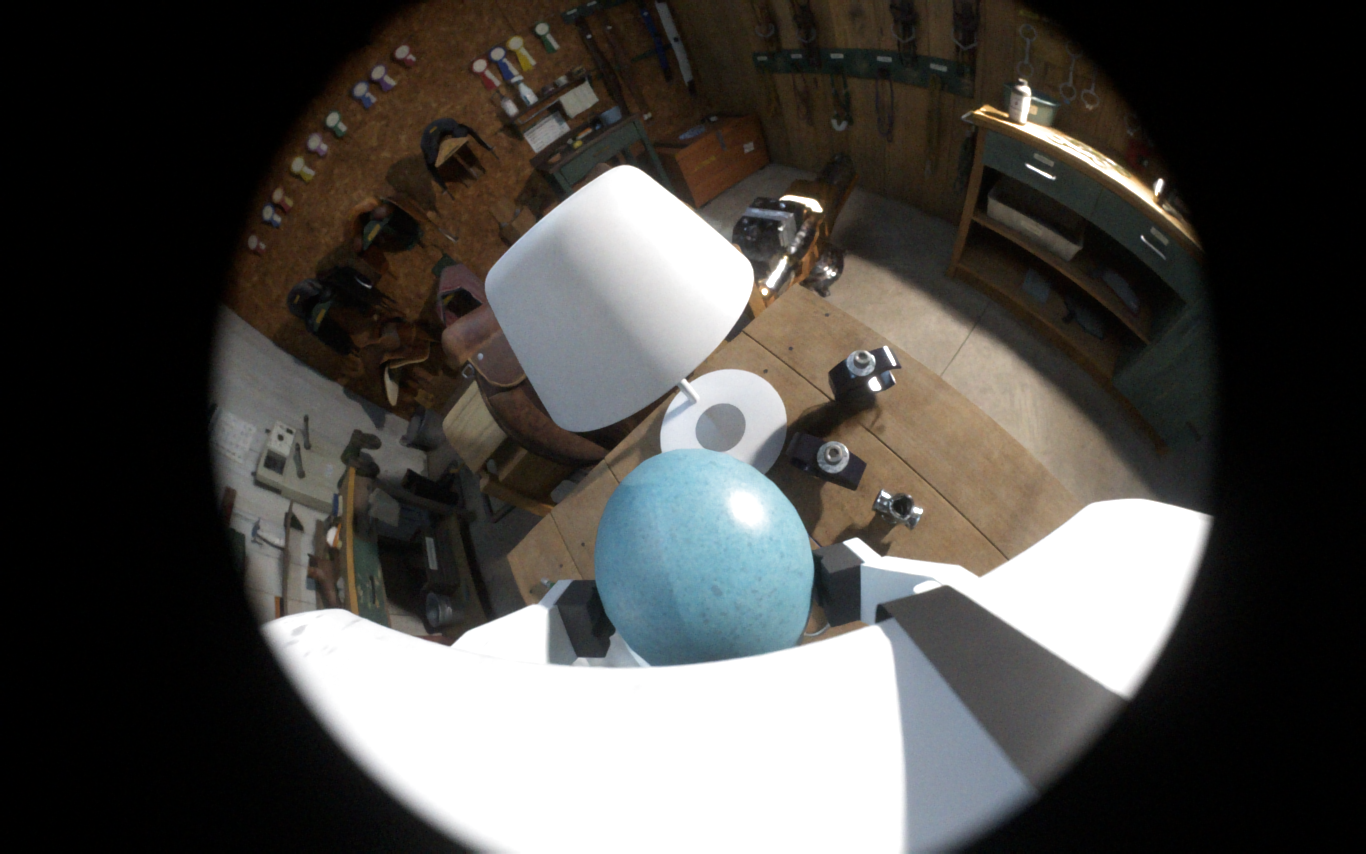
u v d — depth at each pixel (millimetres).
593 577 427
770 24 1049
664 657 55
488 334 485
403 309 1618
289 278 791
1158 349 443
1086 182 431
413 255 1474
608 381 167
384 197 1019
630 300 154
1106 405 783
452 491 1773
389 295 1483
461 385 2291
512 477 622
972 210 942
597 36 1228
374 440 1258
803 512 385
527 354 170
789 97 1558
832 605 68
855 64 1038
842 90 1262
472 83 1014
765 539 62
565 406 184
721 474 70
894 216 1602
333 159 667
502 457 632
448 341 457
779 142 1999
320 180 670
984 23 409
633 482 71
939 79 782
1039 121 488
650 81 1694
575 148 1504
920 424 381
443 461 1958
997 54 493
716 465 73
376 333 1432
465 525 1608
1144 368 535
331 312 1172
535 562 466
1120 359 696
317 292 829
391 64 553
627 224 147
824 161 1856
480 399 563
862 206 1714
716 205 2152
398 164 1037
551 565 455
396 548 1241
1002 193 958
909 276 1394
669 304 162
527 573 461
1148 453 596
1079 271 699
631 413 176
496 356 482
